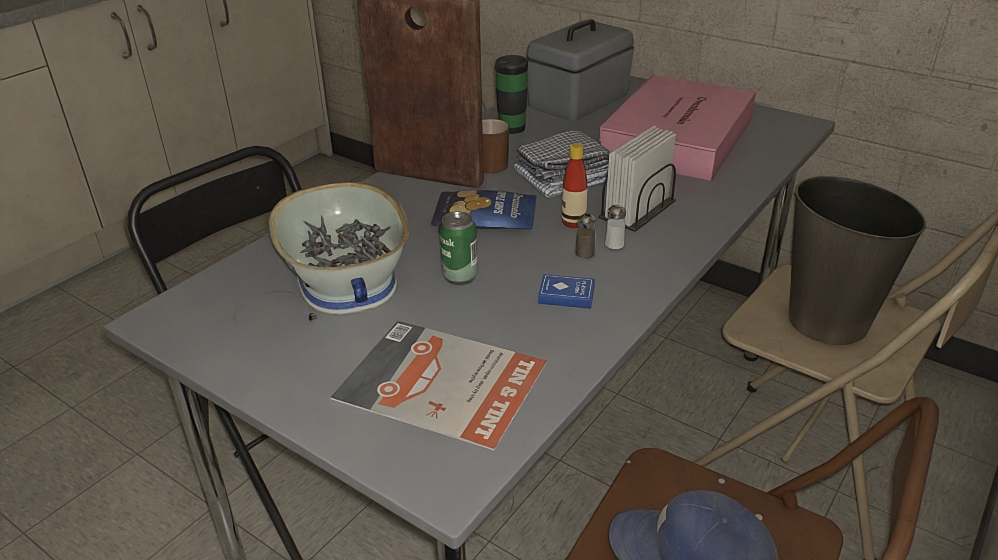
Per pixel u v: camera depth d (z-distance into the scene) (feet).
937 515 6.429
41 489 6.777
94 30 8.426
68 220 8.858
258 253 5.177
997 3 6.280
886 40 6.854
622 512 4.566
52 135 8.421
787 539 4.469
